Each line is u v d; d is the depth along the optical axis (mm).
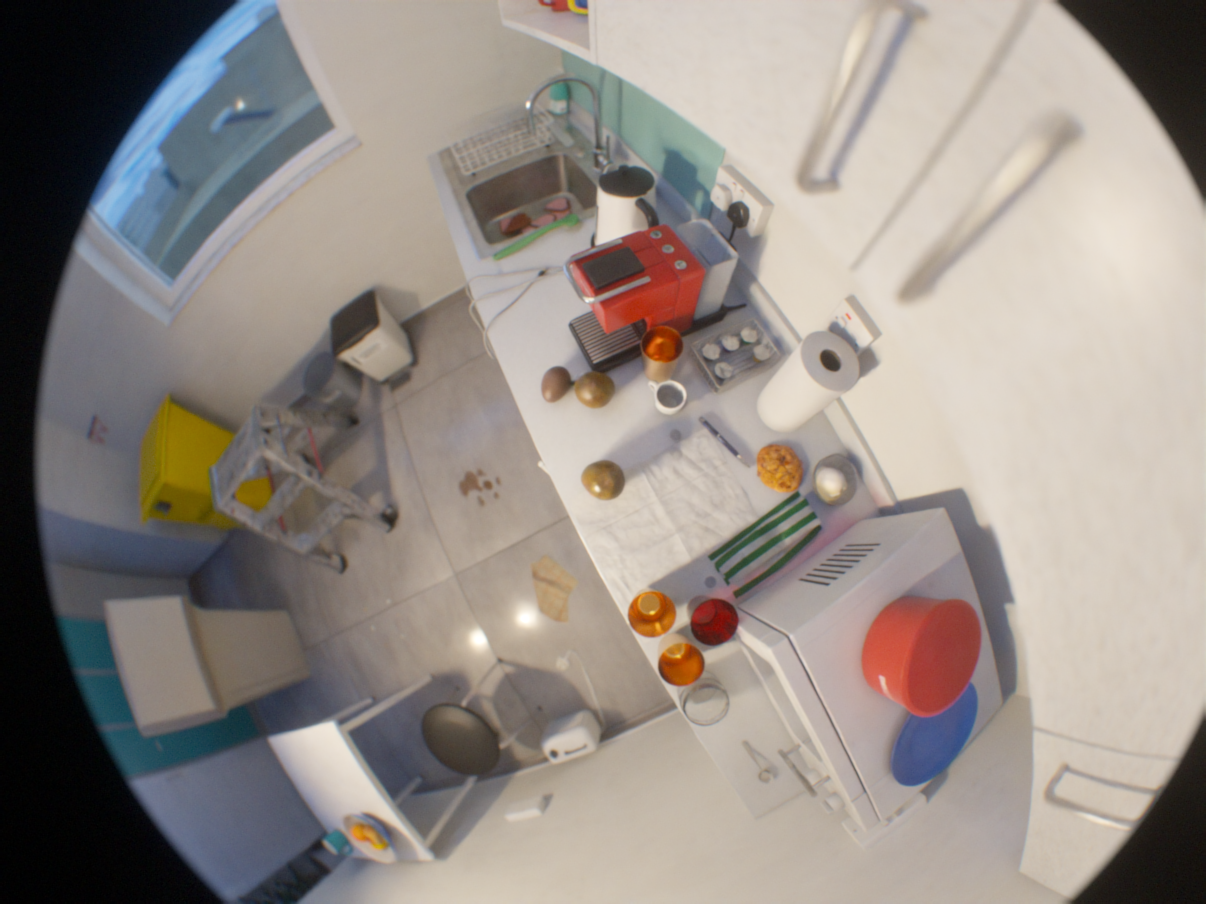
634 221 699
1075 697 95
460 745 940
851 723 388
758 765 590
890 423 613
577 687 1425
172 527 910
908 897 170
